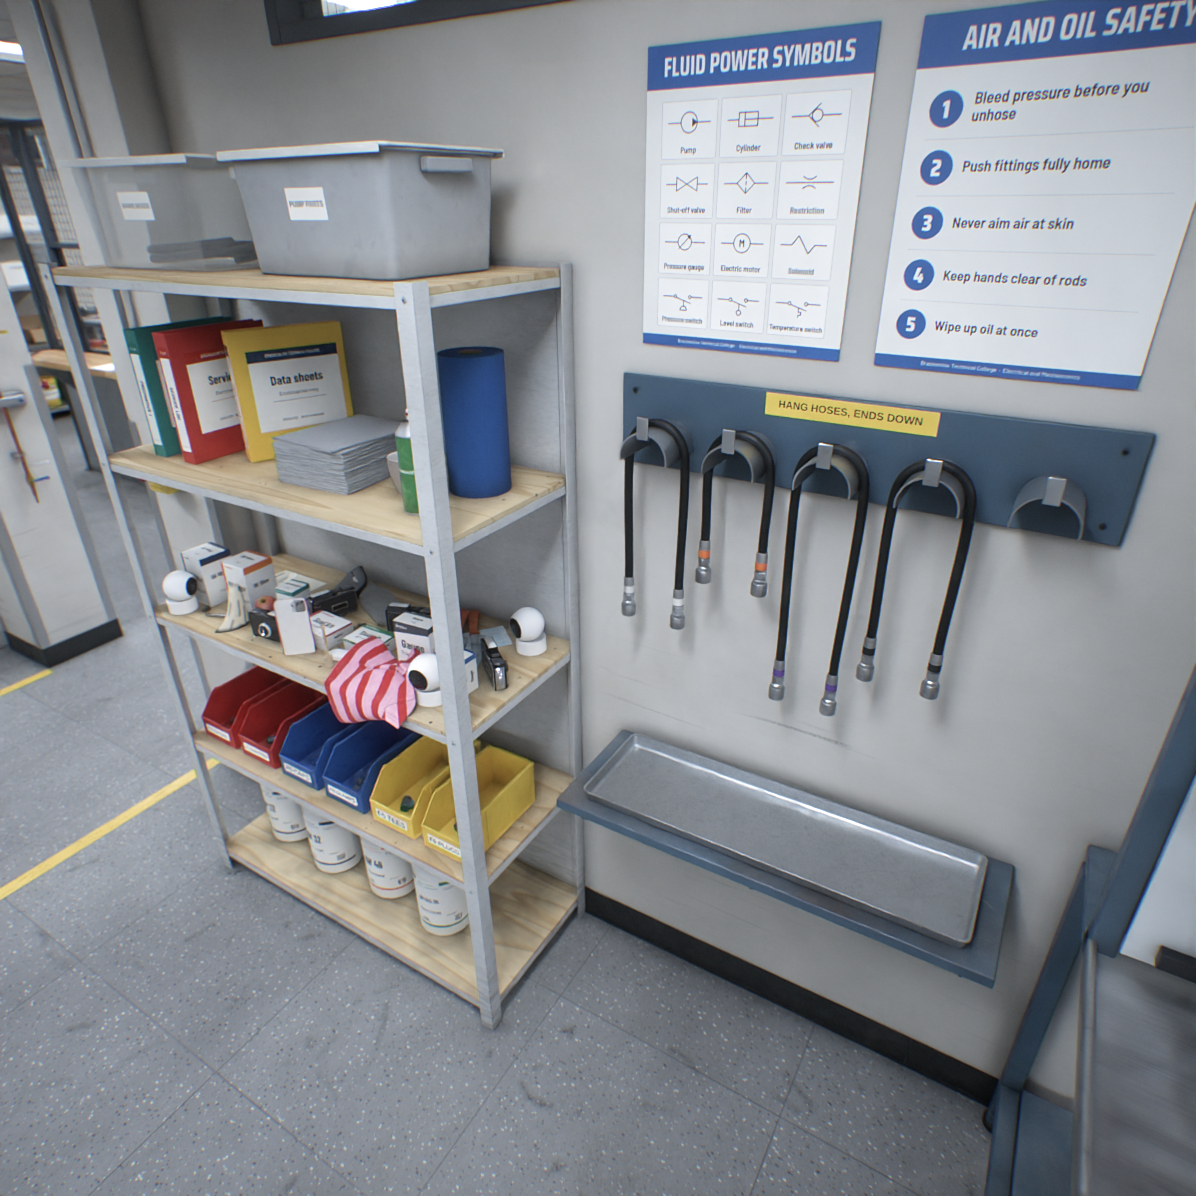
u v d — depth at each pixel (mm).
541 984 2118
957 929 1403
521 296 1602
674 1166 1711
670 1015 2034
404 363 1247
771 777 1772
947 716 1490
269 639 1933
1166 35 972
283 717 2301
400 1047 1959
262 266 1462
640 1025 2009
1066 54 1026
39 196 5205
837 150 1206
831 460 1293
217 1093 1859
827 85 1178
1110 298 1102
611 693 1928
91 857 2537
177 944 2236
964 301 1198
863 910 1446
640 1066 1913
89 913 2335
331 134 1698
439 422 1302
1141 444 1145
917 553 1396
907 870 1529
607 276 1495
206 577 2055
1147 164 1027
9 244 7547
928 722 1516
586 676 1950
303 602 2007
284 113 1742
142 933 2270
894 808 1634
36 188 5181
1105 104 1025
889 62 1130
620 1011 2045
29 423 3283
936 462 1191
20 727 3174
